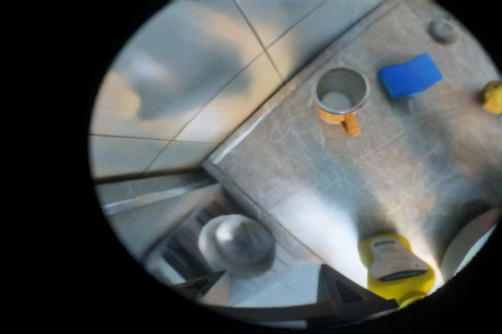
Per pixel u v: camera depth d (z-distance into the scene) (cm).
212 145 36.6
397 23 34.1
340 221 34.1
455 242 28.9
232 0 14.6
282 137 35.9
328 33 32.4
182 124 24.5
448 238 31.6
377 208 33.4
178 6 11.5
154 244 63.3
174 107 20.8
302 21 24.4
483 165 31.4
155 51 13.6
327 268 10.8
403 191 33.0
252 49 22.4
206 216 62.5
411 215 32.7
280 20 21.3
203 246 53.4
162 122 21.2
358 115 34.4
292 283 121.3
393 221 33.0
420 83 30.7
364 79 24.5
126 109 15.7
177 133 25.4
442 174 32.3
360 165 34.1
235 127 37.6
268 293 122.9
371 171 33.8
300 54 32.1
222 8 14.7
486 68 31.7
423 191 32.6
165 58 14.9
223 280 9.6
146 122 19.1
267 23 20.3
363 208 33.7
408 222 32.7
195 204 62.9
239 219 59.9
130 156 21.0
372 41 34.6
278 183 35.7
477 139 31.7
